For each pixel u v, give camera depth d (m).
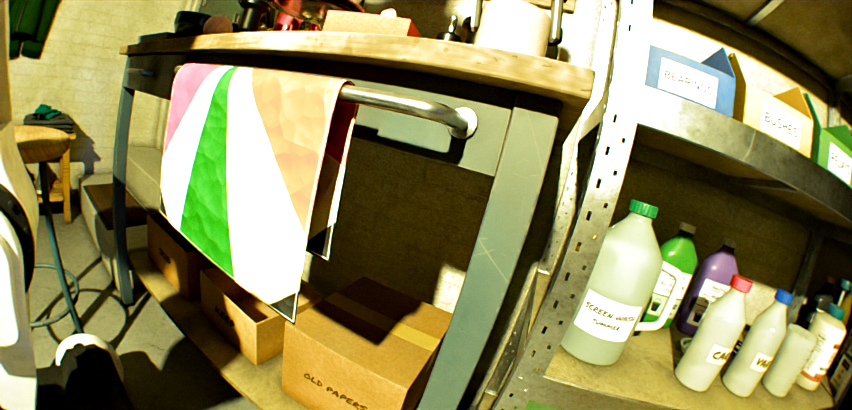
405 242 0.935
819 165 0.187
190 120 0.321
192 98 0.318
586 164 0.733
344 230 1.019
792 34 0.369
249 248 0.285
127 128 0.680
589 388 0.335
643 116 0.303
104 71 1.158
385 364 0.499
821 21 0.229
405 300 0.743
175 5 1.432
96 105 1.171
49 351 0.369
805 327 0.360
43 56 0.740
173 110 0.341
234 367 0.572
